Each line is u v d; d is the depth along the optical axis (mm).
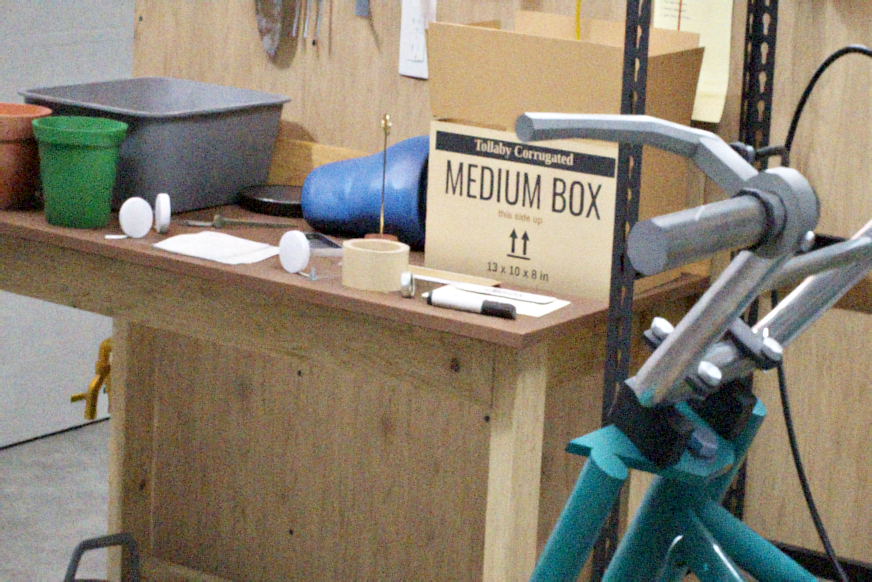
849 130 3537
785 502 3657
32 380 6029
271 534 4233
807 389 3618
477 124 3658
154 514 4385
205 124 3852
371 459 4093
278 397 4193
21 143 3748
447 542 4021
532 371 3266
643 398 1318
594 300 3419
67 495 5630
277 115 4024
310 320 3420
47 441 6075
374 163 3721
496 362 3243
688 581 3767
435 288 3418
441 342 3297
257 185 4018
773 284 1296
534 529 3329
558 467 3883
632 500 3662
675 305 3642
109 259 3625
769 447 3664
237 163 3957
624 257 3247
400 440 4054
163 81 4202
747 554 1404
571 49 3373
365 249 3445
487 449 3957
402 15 3961
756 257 1235
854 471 3586
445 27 3474
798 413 3630
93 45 6078
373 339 3361
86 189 3651
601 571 3313
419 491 4043
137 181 3781
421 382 3322
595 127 1132
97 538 4124
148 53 4284
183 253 3517
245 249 3570
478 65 3462
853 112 3530
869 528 3581
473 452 3973
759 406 1487
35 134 3658
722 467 1397
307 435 4165
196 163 3857
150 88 4196
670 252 1053
